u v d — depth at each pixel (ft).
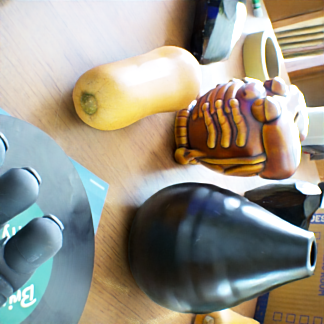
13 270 0.623
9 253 0.618
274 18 2.746
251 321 1.672
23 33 0.915
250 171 1.338
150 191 1.328
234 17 1.538
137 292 1.248
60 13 1.015
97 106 0.972
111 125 0.997
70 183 0.985
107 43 1.169
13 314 0.824
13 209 0.615
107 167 1.153
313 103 3.128
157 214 1.118
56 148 0.951
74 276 0.981
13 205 0.609
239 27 1.607
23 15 0.915
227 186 1.839
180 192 1.153
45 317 0.897
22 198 0.609
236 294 1.061
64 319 0.945
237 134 1.291
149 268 1.091
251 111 1.296
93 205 1.061
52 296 0.918
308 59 2.979
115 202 1.177
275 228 1.058
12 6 0.889
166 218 1.096
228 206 1.097
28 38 0.927
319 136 2.261
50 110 0.981
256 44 2.038
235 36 1.595
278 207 1.873
